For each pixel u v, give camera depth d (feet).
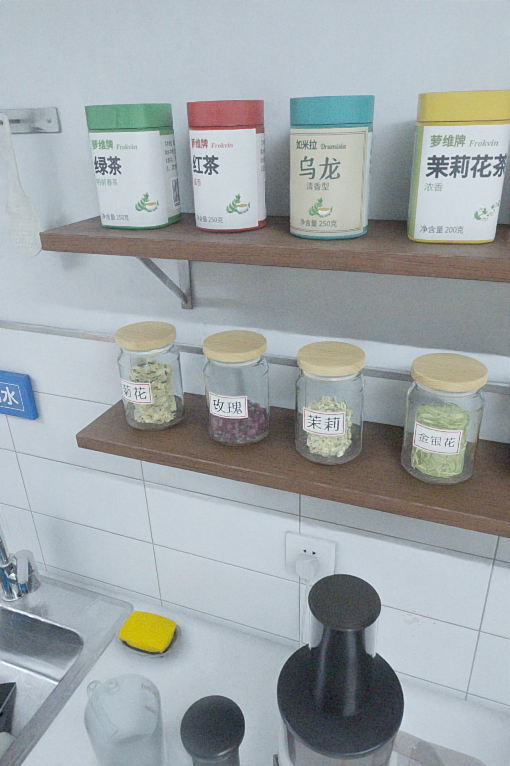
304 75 2.157
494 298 2.247
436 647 3.106
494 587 2.799
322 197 1.890
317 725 2.199
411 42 1.986
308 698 2.291
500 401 2.389
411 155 2.139
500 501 2.094
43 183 2.796
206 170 2.040
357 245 1.863
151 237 2.081
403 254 1.754
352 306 2.478
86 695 3.292
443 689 3.221
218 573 3.507
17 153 2.778
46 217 2.876
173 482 3.313
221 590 3.565
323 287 2.490
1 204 2.946
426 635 3.096
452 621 2.987
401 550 2.912
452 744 2.979
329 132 1.799
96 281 2.932
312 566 3.055
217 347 2.354
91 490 3.616
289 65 2.162
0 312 3.280
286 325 2.636
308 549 3.105
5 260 3.098
